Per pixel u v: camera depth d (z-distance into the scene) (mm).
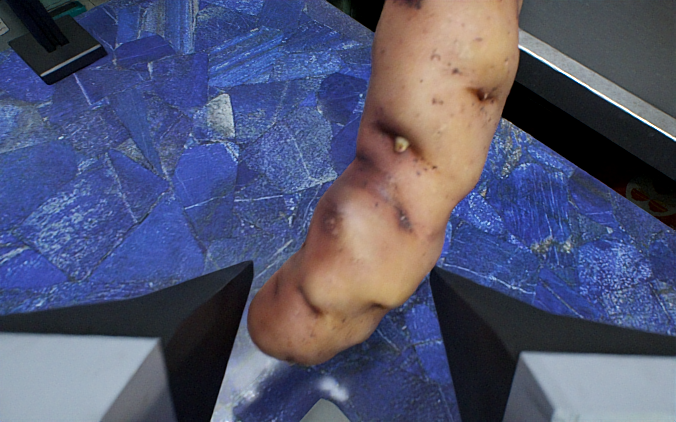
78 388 52
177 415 69
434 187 89
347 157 305
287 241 269
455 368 93
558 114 524
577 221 290
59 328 67
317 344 99
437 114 81
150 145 299
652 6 374
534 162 314
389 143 92
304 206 282
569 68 320
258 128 313
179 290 89
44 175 282
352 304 92
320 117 322
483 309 81
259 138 309
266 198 284
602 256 278
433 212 92
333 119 322
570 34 347
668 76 328
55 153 291
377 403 225
